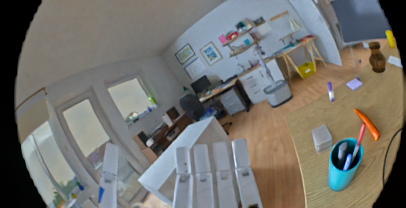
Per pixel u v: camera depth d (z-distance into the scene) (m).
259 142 1.496
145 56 2.910
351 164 0.096
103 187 0.053
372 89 0.147
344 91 0.299
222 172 0.104
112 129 1.701
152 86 2.746
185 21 2.503
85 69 1.390
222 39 2.724
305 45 2.196
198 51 3.174
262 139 1.511
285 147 1.121
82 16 0.584
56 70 0.697
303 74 2.123
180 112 3.169
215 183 0.749
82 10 0.516
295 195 0.576
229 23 2.639
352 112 0.208
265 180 0.914
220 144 0.114
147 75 2.740
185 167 0.106
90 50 1.176
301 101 1.611
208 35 2.921
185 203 0.077
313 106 0.404
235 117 2.722
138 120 2.033
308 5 1.335
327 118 0.296
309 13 1.502
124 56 2.173
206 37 2.958
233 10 2.468
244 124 2.193
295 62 2.458
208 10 2.522
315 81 1.738
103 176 0.062
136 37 1.896
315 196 0.135
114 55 1.851
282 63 2.494
